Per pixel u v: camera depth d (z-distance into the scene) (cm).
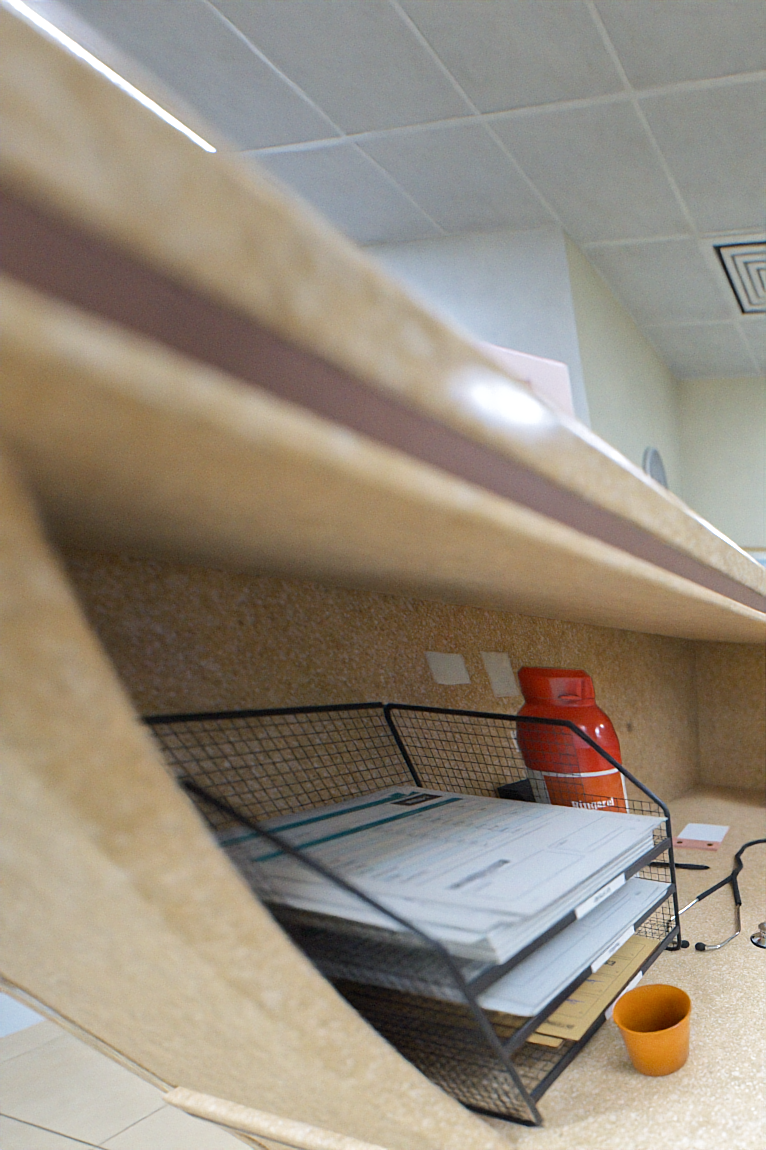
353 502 12.9
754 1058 39.9
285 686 35.5
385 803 39.7
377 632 40.9
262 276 8.6
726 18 123.7
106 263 7.1
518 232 191.5
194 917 16.8
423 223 191.3
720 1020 43.9
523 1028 27.8
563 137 155.3
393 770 44.8
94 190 6.9
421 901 25.5
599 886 33.0
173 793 15.0
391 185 176.1
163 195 7.4
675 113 146.2
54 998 26.2
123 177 7.1
